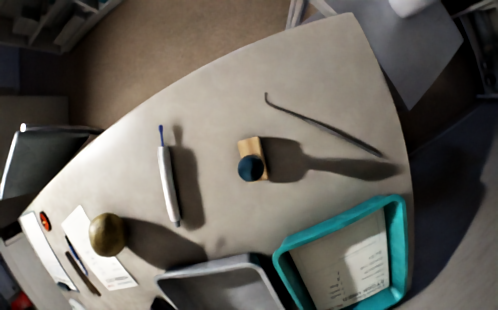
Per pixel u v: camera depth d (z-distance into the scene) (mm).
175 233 281
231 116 242
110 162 272
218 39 911
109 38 954
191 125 248
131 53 962
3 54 792
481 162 403
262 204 258
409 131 887
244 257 255
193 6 883
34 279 375
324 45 214
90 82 1020
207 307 308
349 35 206
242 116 240
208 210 267
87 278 339
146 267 306
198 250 283
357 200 245
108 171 276
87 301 395
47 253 373
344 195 245
